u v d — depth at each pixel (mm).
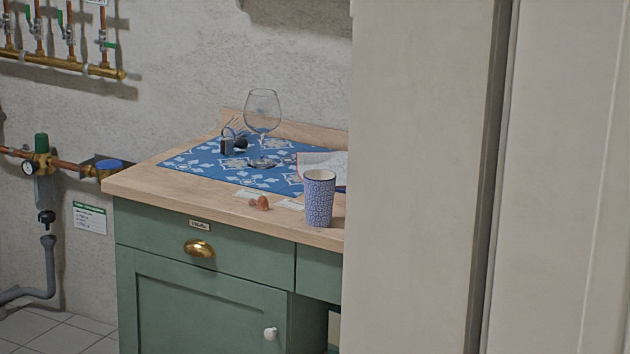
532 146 1130
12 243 3907
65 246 3776
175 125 3363
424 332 1287
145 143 3447
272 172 2864
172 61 3292
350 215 1288
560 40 1081
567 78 1090
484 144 1185
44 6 3479
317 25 3002
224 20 3151
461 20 1141
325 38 3003
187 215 2689
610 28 1054
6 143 3762
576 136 1105
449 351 1278
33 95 3626
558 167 1124
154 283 2829
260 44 3115
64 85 3542
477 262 1251
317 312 2791
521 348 1212
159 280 2817
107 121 3498
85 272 3766
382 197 1258
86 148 3581
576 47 1076
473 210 1204
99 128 3525
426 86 1185
